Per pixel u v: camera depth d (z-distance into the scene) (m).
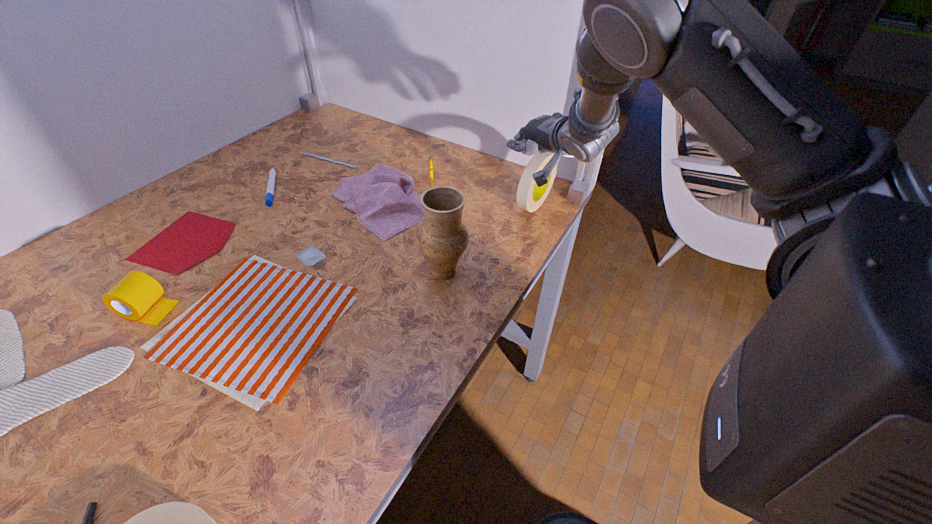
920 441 0.208
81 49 0.833
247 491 0.560
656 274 2.018
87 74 0.854
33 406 0.627
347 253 0.881
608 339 1.746
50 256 0.848
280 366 0.689
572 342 1.730
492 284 0.833
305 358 0.701
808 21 3.768
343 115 1.305
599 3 0.356
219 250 0.872
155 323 0.742
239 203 0.986
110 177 0.954
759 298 1.931
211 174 1.064
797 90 0.328
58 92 0.827
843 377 0.224
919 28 3.420
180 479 0.568
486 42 0.995
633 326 1.797
